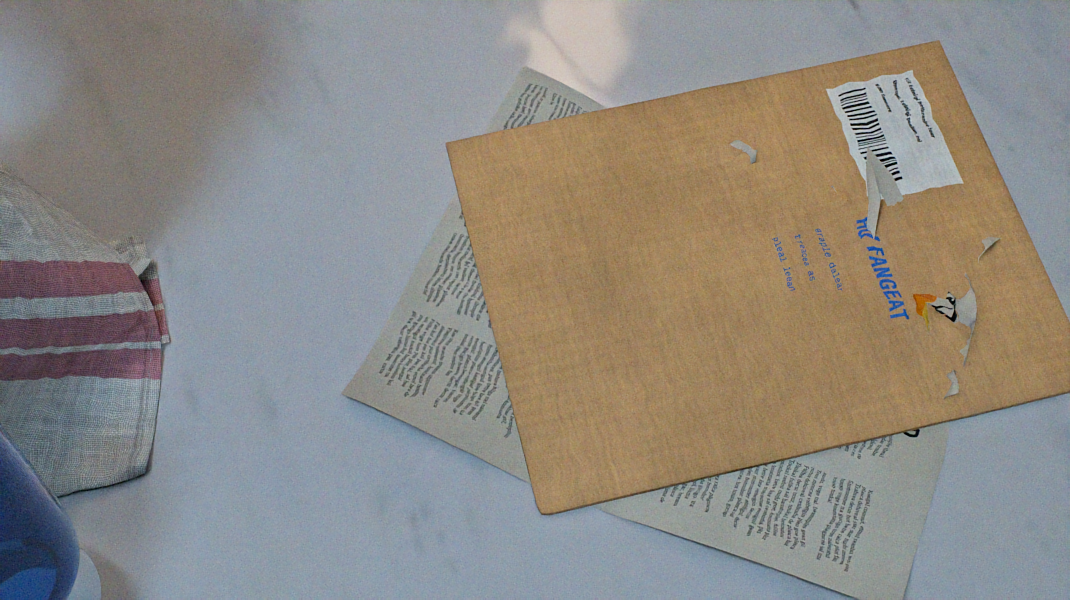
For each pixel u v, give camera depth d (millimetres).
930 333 712
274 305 732
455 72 799
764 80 789
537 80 795
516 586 662
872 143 769
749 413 697
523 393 703
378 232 751
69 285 651
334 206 759
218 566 669
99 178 769
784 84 788
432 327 724
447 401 704
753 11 816
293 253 746
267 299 734
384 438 697
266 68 802
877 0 818
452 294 733
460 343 720
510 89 792
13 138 782
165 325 724
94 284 669
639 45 806
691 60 800
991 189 755
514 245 742
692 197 754
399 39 810
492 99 790
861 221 745
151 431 699
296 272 741
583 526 675
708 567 665
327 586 664
